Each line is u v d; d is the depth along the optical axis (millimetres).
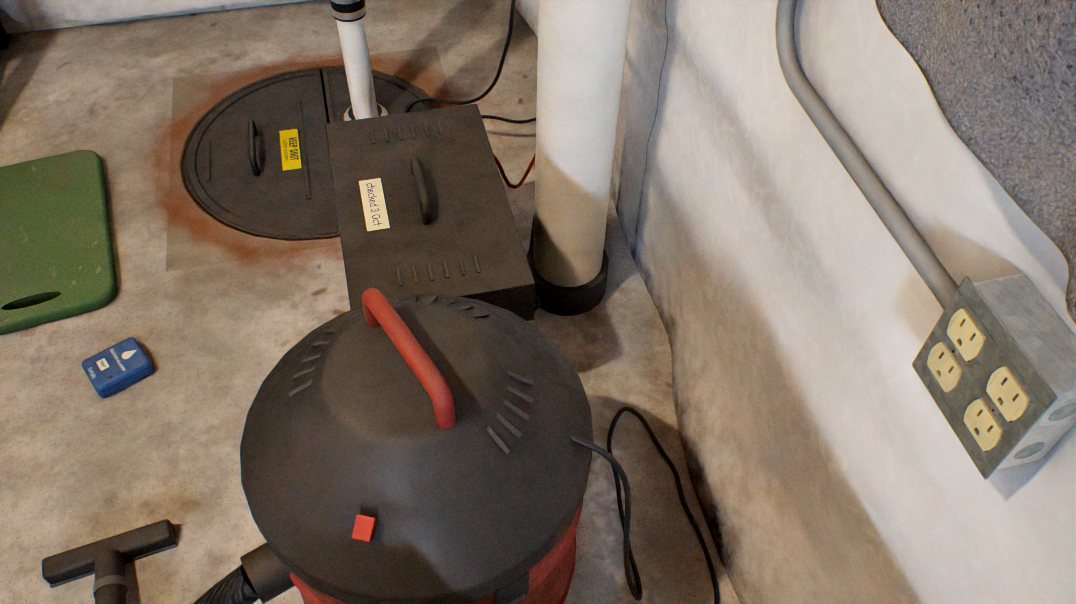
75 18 1891
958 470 704
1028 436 575
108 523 1174
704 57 1045
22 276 1416
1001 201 608
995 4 441
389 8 2000
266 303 1428
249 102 1769
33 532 1164
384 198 1178
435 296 860
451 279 1087
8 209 1514
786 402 986
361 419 731
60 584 1117
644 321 1422
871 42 723
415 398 743
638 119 1330
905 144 699
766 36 898
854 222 779
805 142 844
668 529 1188
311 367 785
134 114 1732
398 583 733
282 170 1639
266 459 782
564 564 928
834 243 824
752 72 937
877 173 735
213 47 1885
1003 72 445
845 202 788
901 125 702
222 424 1278
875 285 768
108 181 1606
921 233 695
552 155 1189
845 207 790
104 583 1074
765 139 929
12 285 1403
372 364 765
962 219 649
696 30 1051
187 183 1628
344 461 729
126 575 1129
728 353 1137
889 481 800
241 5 1979
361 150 1241
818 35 799
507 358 796
